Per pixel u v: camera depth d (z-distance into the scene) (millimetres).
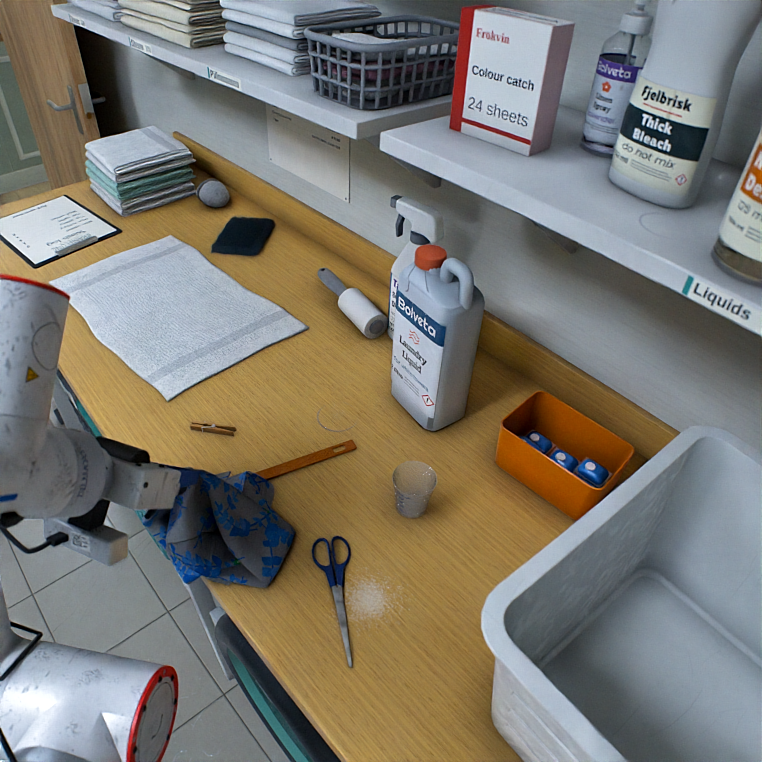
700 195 558
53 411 2116
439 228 916
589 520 532
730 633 673
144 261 1263
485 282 1026
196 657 1516
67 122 1916
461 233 1017
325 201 1284
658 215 517
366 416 944
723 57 441
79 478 470
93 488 487
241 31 860
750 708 611
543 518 808
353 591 719
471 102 620
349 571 739
